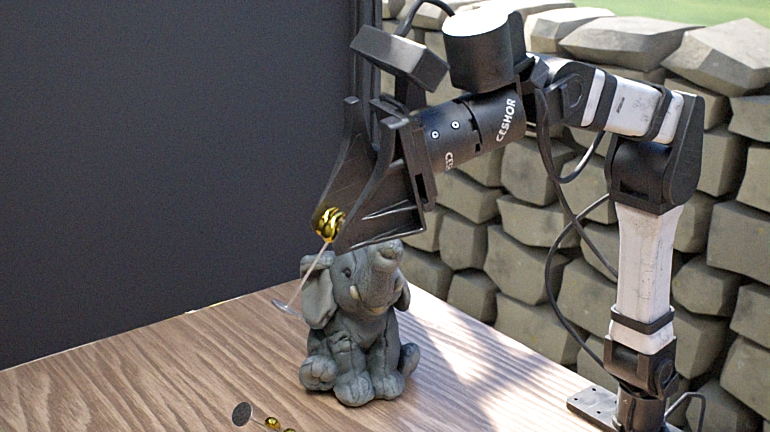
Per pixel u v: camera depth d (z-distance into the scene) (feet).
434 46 8.702
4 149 3.923
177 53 4.325
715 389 7.152
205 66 4.443
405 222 2.491
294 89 4.832
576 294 7.907
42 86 3.951
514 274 8.418
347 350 3.992
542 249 8.355
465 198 8.788
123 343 4.479
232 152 4.690
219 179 4.686
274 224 5.007
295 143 4.940
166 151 4.438
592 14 8.036
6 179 3.966
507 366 4.374
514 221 8.339
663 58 7.107
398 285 3.840
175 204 4.558
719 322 7.124
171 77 4.341
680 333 7.148
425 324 4.755
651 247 3.381
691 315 7.179
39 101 3.961
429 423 3.902
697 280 6.927
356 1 4.871
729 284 6.836
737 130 6.482
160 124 4.374
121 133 4.256
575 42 7.391
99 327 4.477
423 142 2.428
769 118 6.275
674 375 3.663
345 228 2.423
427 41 8.812
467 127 2.517
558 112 2.644
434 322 4.780
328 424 3.874
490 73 2.466
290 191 5.013
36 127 3.986
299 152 4.976
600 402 4.037
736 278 6.874
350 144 2.583
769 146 6.446
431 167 2.464
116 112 4.209
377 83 5.030
